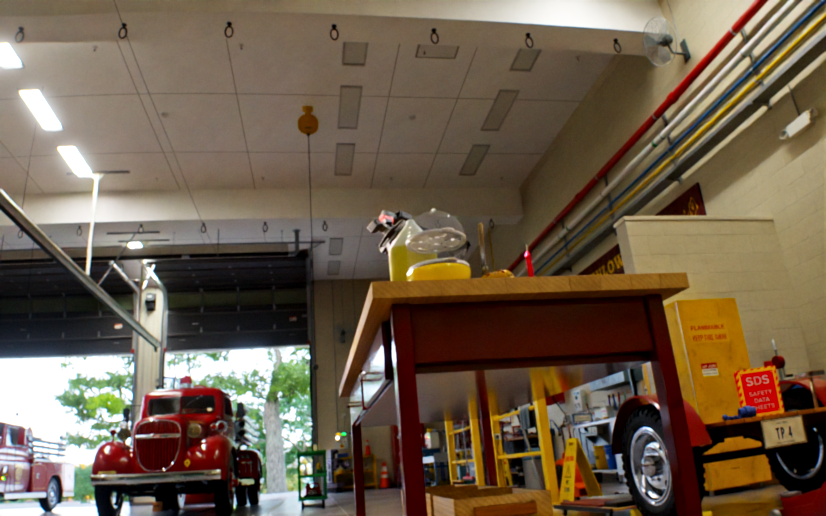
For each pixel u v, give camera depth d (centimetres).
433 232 149.0
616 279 146.8
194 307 1831.2
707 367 510.7
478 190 1376.8
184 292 1824.1
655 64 784.6
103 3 679.3
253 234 1528.3
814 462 356.0
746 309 588.7
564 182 1155.4
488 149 1205.7
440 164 1255.0
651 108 856.3
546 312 147.9
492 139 1175.5
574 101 1071.9
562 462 657.8
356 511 279.4
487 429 301.0
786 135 591.0
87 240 1470.2
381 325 155.9
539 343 145.0
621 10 800.8
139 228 1245.3
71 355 1730.4
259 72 923.1
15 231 1214.5
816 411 329.7
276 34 747.5
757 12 614.9
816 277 570.5
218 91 958.6
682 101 782.5
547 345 145.2
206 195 1269.6
